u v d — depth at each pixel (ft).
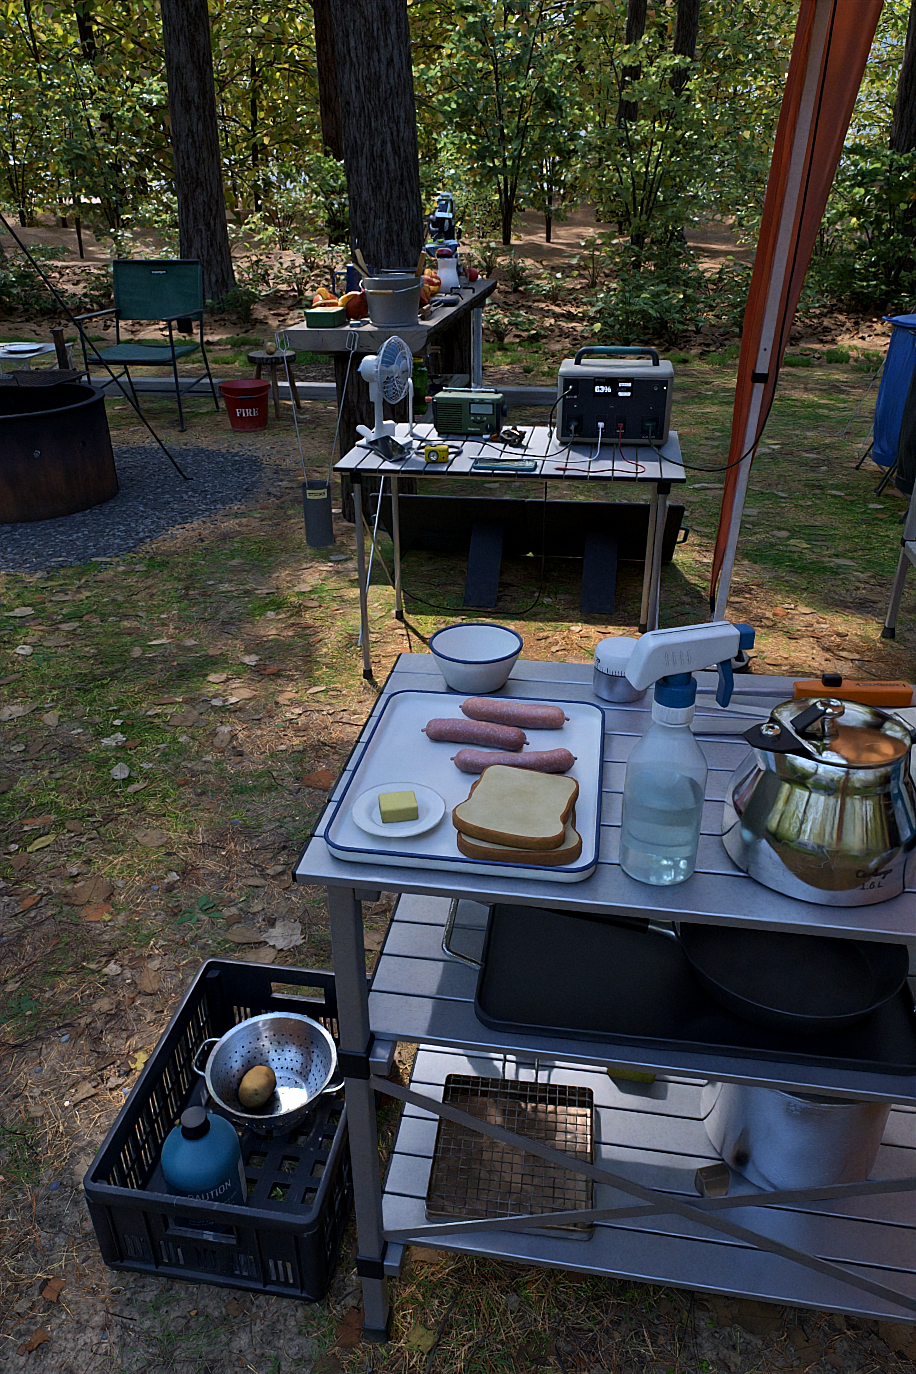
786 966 3.311
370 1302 3.698
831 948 3.387
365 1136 3.252
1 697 8.695
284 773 7.515
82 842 6.736
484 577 10.555
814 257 40.050
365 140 20.816
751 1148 3.707
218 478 15.245
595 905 2.597
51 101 56.099
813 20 6.583
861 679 8.820
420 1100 3.148
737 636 2.391
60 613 10.418
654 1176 3.826
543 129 49.411
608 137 40.894
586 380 8.213
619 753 3.272
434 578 11.221
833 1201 3.723
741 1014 3.094
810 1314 3.875
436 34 92.413
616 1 77.609
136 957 5.724
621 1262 3.522
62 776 7.506
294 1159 4.512
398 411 12.523
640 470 7.743
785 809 2.546
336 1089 4.451
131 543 12.478
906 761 2.509
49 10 82.681
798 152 6.944
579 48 120.180
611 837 2.851
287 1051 4.870
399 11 19.895
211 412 19.765
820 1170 3.619
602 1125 4.036
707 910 2.559
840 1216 3.674
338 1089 4.452
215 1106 4.782
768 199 6.927
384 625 10.035
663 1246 3.573
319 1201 3.749
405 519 11.150
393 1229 3.530
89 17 95.771
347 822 2.918
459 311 13.720
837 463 15.591
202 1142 3.921
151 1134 4.385
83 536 12.746
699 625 2.431
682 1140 3.968
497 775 2.979
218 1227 4.031
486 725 3.271
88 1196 3.837
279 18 93.996
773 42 107.622
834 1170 3.623
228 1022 5.116
